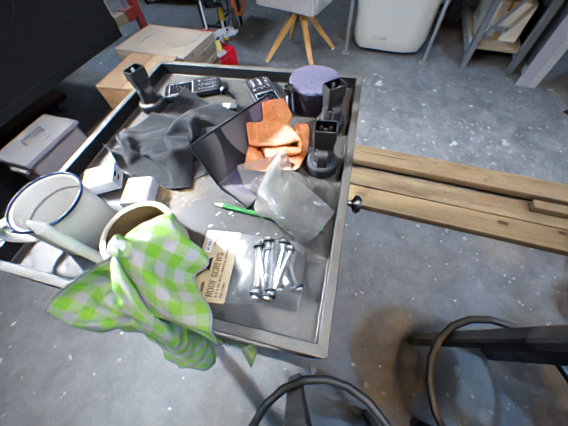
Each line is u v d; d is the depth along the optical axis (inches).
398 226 46.40
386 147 57.12
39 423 33.12
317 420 32.16
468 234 44.85
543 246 41.56
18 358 37.52
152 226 10.45
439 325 37.32
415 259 42.91
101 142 17.31
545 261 41.52
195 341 14.79
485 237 44.38
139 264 9.09
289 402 20.90
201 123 17.28
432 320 37.73
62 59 45.99
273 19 95.92
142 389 34.82
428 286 40.42
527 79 65.07
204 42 50.01
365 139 58.78
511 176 47.53
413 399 32.78
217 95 20.12
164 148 16.98
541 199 45.50
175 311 9.73
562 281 39.65
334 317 38.69
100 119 68.05
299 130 16.67
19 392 35.13
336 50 81.10
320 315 10.99
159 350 37.38
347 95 19.29
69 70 47.58
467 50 69.45
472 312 38.01
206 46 50.88
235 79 21.22
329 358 35.82
